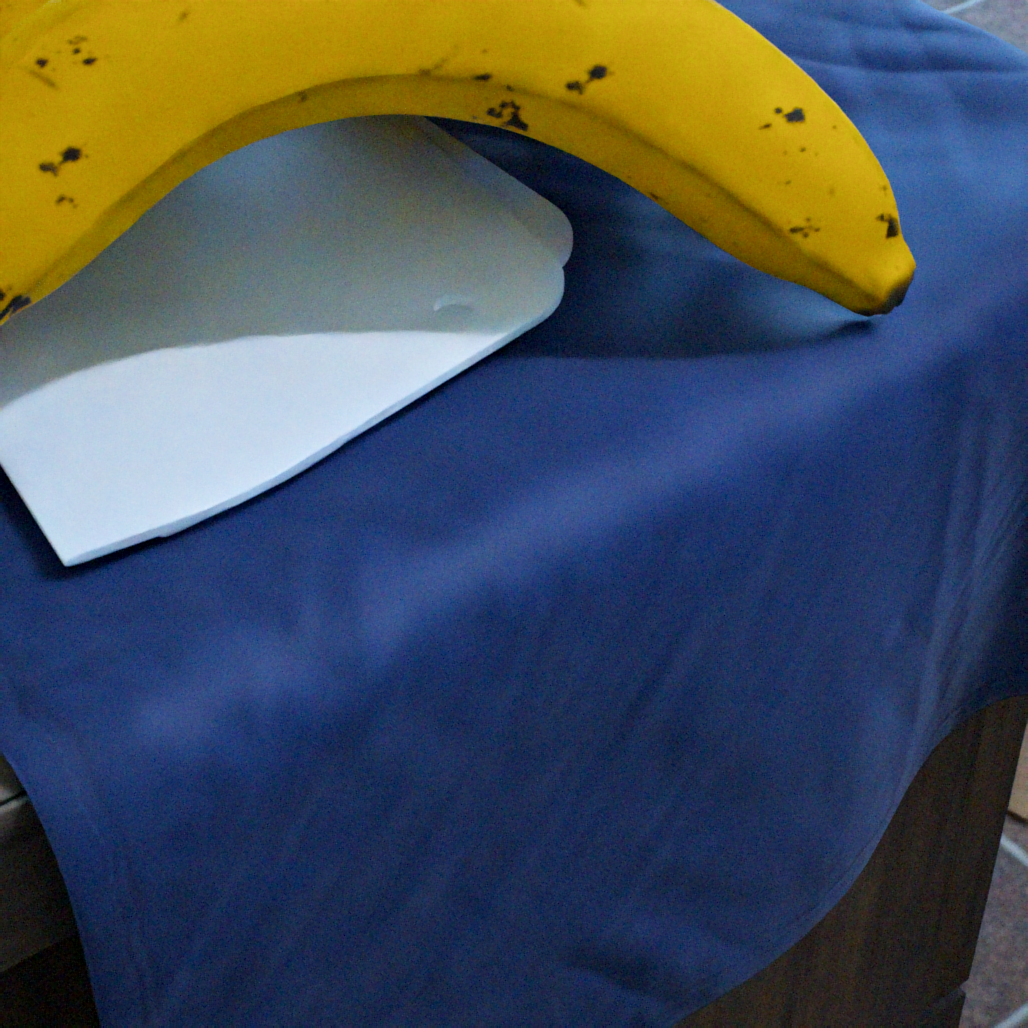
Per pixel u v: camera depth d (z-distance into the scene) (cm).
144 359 35.5
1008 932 141.6
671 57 33.8
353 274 37.3
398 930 34.6
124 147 32.4
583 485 33.6
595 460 34.0
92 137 32.2
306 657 31.2
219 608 31.5
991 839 52.9
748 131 34.3
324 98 33.5
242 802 30.7
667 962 40.1
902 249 36.3
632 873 37.9
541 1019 38.7
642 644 34.7
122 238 38.1
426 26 33.1
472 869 35.0
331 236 38.2
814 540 36.2
